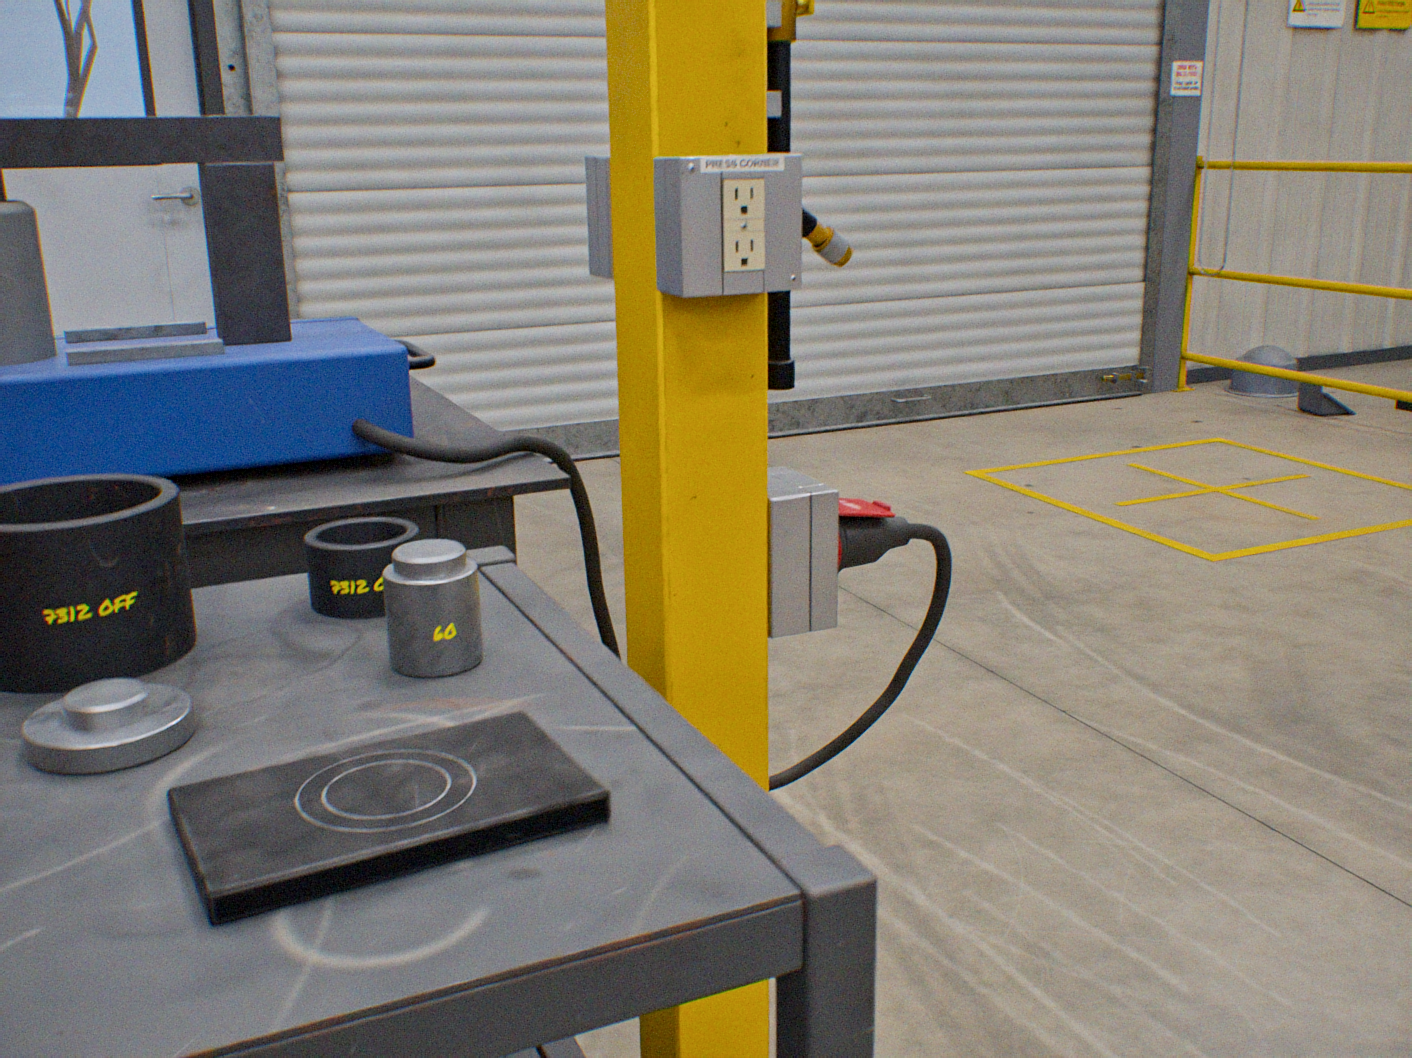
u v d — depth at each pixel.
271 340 1.254
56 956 0.539
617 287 1.169
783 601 1.210
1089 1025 1.854
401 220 4.688
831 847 0.611
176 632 0.841
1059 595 3.567
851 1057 0.607
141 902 0.576
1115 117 5.846
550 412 5.076
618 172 1.133
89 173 4.439
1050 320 5.940
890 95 5.366
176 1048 0.483
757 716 1.231
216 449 1.181
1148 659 3.128
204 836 0.597
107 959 0.536
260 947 0.542
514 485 1.186
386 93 4.576
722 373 1.132
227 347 1.231
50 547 0.775
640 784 0.674
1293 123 6.377
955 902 2.154
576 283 5.010
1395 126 6.653
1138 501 4.448
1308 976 1.953
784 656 3.181
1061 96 5.703
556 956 0.534
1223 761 2.619
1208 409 5.889
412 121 4.636
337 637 0.880
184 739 0.726
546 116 4.819
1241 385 6.203
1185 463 4.948
